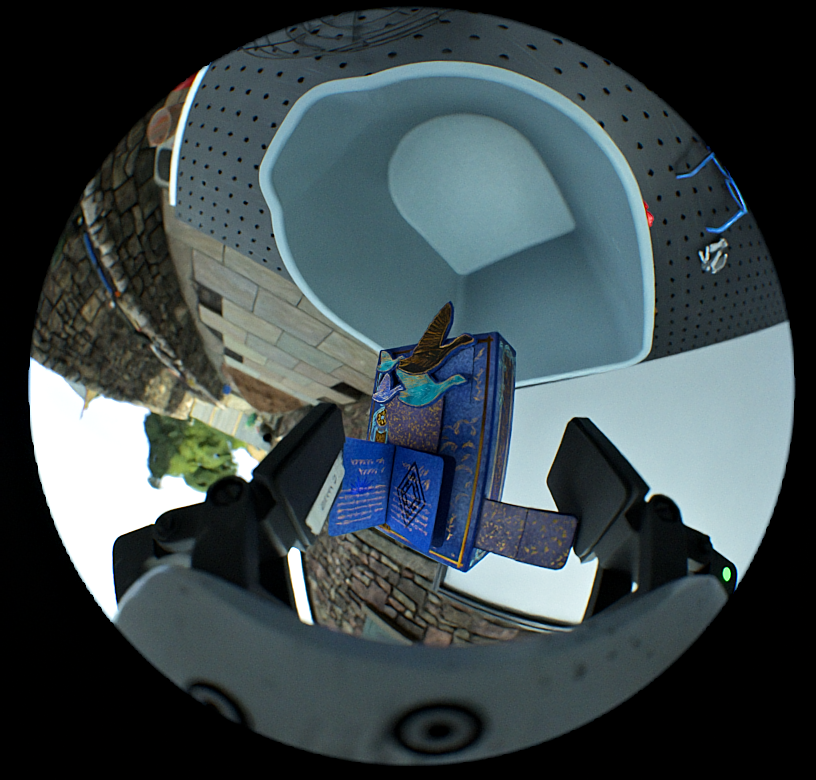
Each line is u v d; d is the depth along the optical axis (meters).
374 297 0.284
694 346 0.320
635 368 0.502
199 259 1.421
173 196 0.227
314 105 0.052
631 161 0.108
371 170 0.216
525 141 0.168
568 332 0.250
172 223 0.941
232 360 3.933
